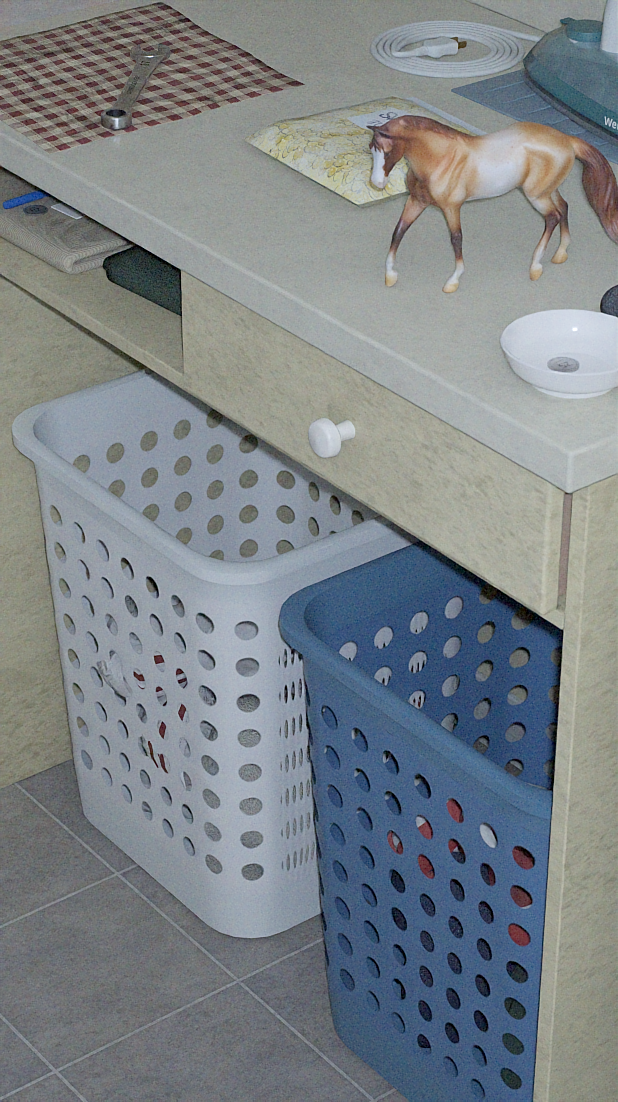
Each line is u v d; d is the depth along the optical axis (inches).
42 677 114.72
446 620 98.83
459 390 73.36
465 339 76.15
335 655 89.90
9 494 109.05
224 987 104.25
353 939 96.96
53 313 106.44
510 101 92.83
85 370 108.81
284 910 106.31
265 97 93.55
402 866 91.88
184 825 105.48
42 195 98.44
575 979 81.83
